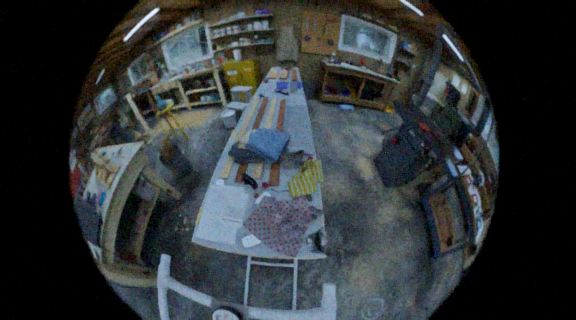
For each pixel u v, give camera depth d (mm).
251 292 690
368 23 1359
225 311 116
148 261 641
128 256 376
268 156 501
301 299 657
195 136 1913
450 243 464
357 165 1522
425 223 918
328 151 1676
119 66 1180
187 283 637
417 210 1050
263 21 1525
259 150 487
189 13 1131
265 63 2349
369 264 793
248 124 717
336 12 1347
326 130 1978
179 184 1314
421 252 711
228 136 1882
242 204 417
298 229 348
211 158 1592
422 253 698
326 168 1495
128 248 485
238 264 841
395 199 1185
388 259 782
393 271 686
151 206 844
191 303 503
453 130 585
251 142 508
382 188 1293
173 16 973
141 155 679
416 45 1279
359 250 894
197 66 2140
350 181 1373
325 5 1261
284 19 1587
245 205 416
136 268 364
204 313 466
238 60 1981
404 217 1029
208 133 1951
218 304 131
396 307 383
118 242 457
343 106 2544
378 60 1975
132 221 665
